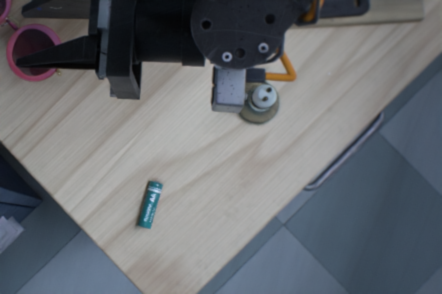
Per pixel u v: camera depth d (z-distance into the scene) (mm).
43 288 1669
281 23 472
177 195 798
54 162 803
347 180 1696
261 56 476
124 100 811
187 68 815
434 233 1680
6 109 810
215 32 480
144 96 811
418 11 806
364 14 802
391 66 814
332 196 1691
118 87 578
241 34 477
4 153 1708
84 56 553
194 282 786
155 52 566
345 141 804
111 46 551
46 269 1674
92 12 555
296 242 1679
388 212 1686
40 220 1688
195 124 807
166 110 809
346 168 1699
